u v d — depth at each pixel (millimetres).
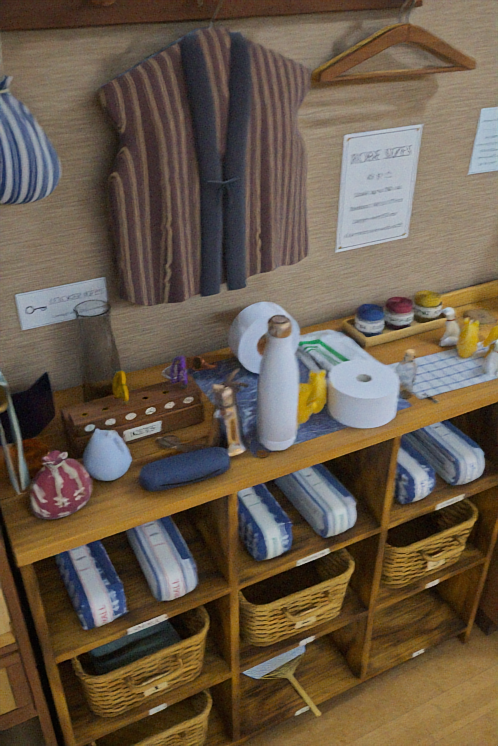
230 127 1230
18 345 1354
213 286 1379
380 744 1738
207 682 1492
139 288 1325
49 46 1123
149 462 1245
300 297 1617
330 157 1467
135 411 1261
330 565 1672
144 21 1153
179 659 1396
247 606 1474
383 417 1326
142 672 1453
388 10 1362
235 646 1469
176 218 1266
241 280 1405
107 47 1163
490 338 1501
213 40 1164
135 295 1331
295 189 1376
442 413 1376
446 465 1597
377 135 1491
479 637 1995
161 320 1474
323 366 1476
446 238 1737
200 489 1187
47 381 1307
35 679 1235
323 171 1476
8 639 1156
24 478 1114
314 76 1309
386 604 1673
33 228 1255
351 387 1320
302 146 1346
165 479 1161
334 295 1661
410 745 1736
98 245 1327
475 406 1416
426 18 1409
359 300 1706
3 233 1235
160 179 1224
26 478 1122
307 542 1460
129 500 1164
